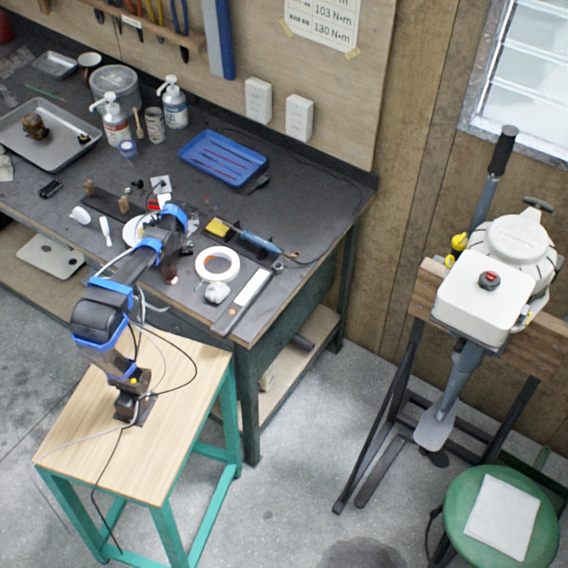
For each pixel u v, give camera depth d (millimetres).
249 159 2066
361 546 2187
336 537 2203
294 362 2363
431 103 1704
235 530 2213
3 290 2810
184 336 1935
